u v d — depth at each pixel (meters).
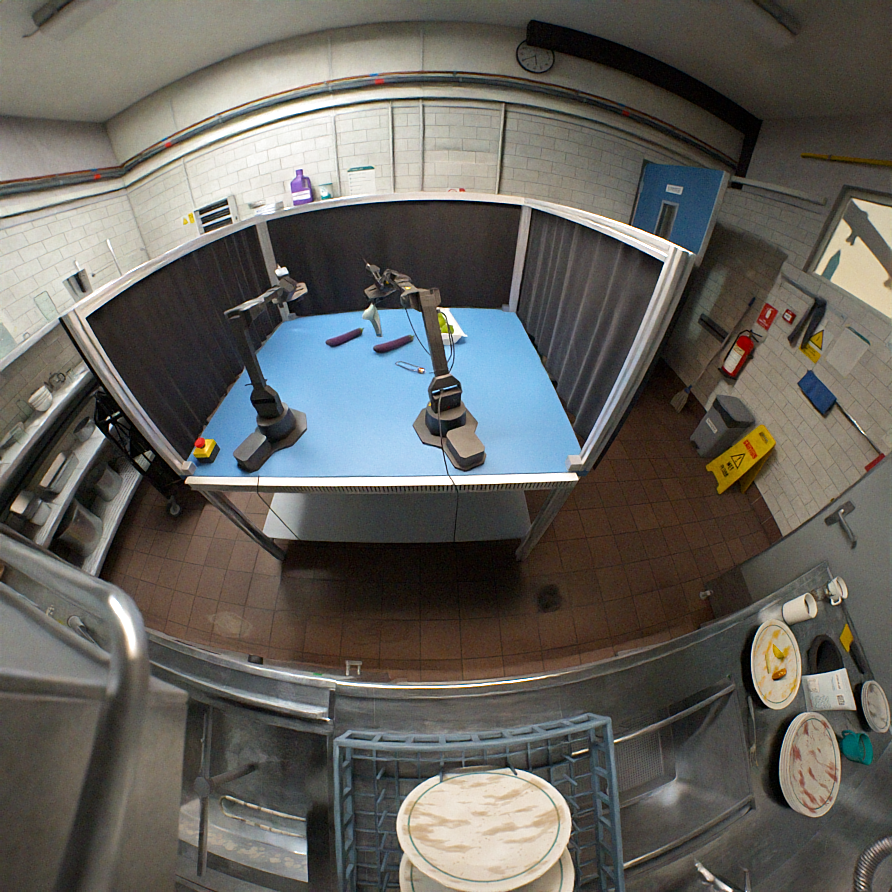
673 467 1.990
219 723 0.518
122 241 1.240
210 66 0.601
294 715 0.420
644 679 0.468
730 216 1.419
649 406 2.474
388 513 1.459
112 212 1.017
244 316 0.654
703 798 0.297
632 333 0.641
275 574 1.426
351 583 1.434
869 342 0.619
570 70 0.902
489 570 1.508
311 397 1.067
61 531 0.868
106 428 0.977
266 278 1.308
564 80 0.974
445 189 1.716
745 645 0.464
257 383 0.786
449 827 0.231
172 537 1.484
